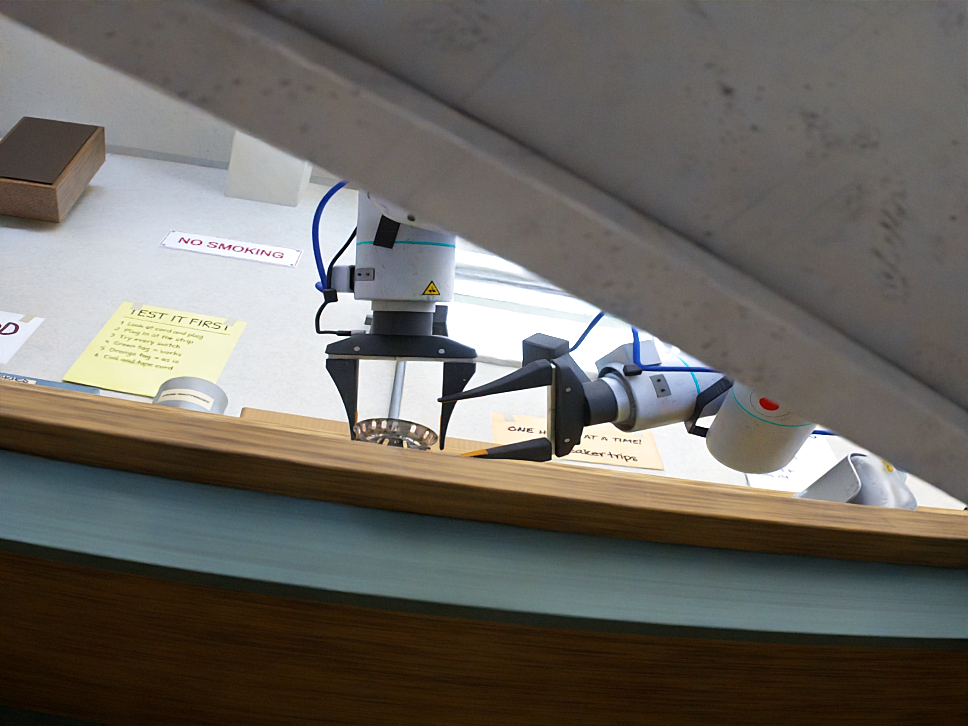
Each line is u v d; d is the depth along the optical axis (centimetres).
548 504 60.8
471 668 77.0
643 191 28.8
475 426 162.9
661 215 29.4
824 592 61.7
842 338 31.7
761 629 57.3
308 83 23.1
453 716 84.3
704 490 64.1
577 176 28.5
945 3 24.0
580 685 79.4
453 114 26.1
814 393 30.6
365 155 24.6
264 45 22.4
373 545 57.8
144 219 207.9
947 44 24.9
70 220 200.4
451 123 25.2
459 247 228.1
